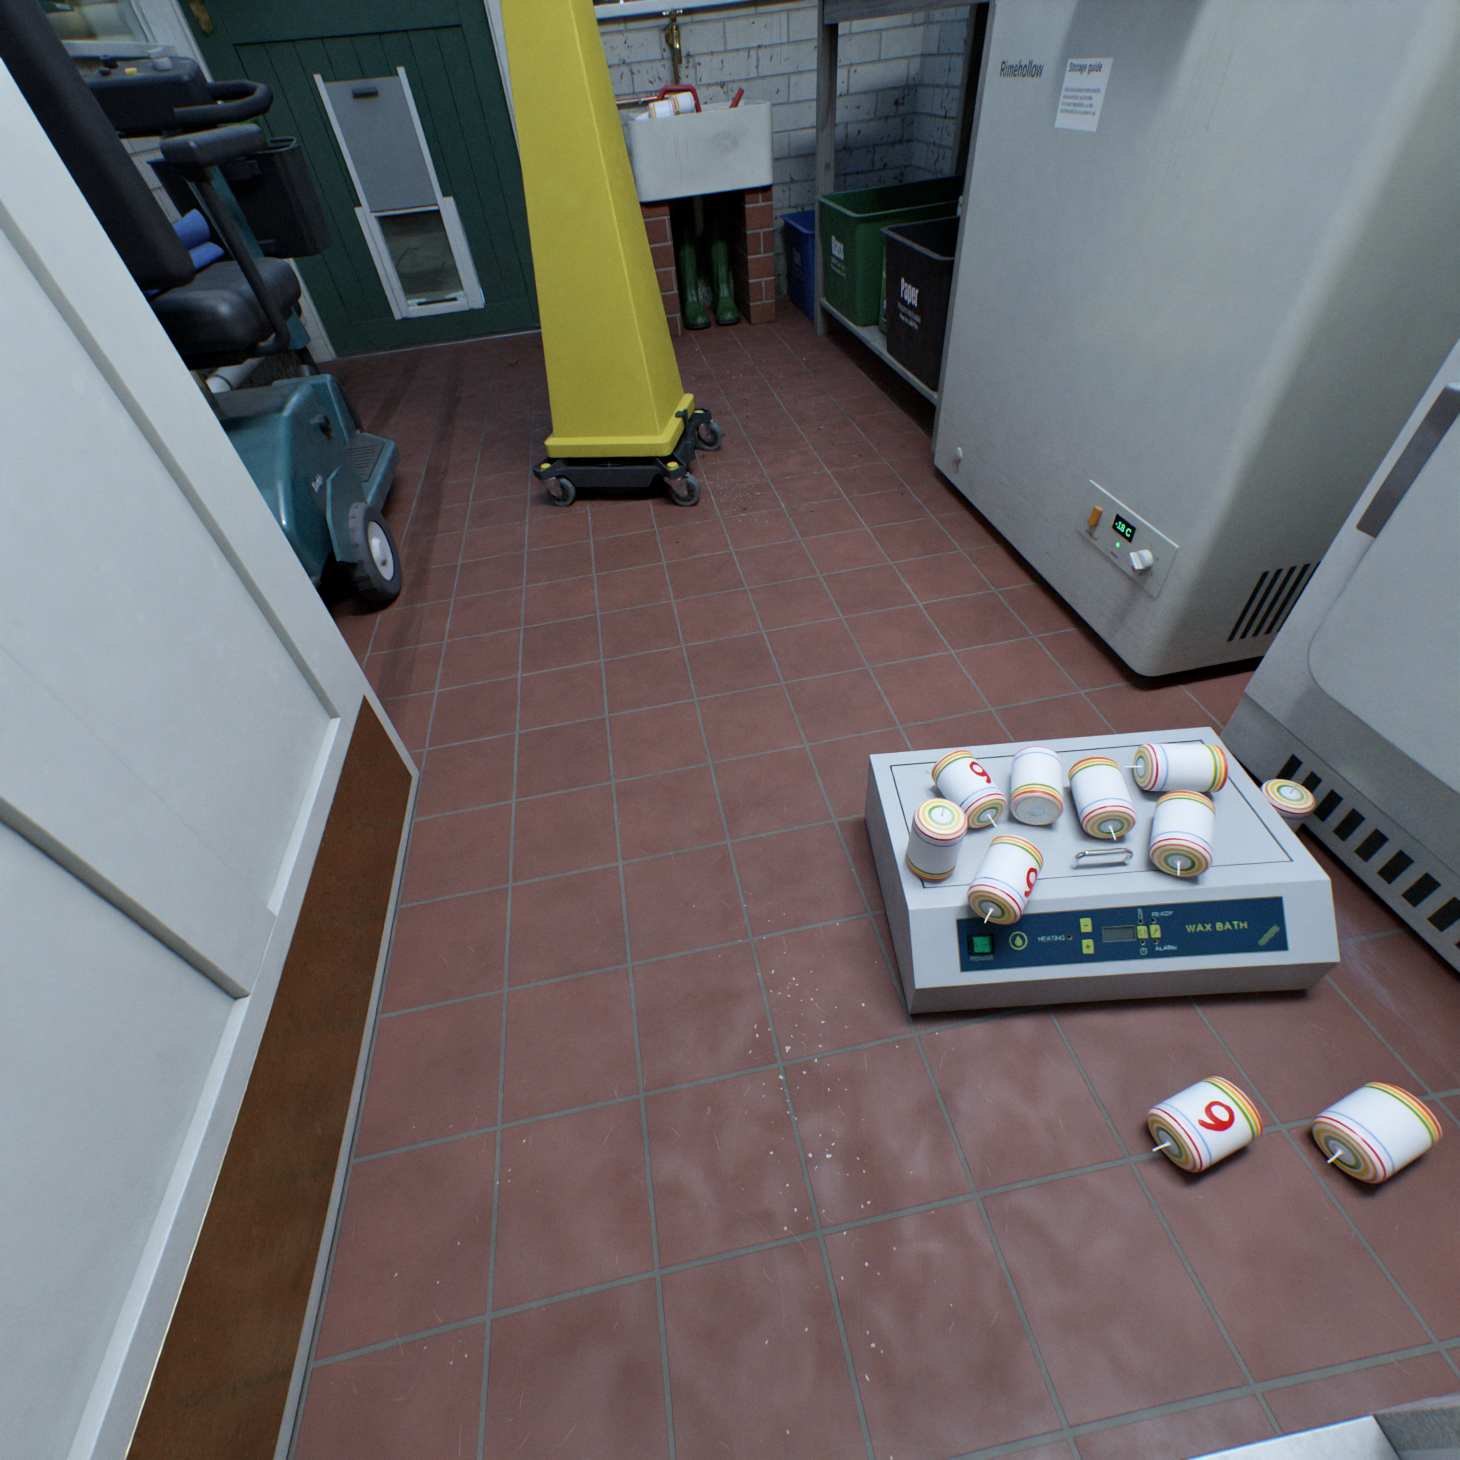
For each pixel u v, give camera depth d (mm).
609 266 1430
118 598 568
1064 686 1140
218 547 713
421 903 945
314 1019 702
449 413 2313
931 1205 657
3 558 478
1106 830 761
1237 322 820
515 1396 591
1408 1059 716
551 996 836
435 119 2503
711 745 1112
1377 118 657
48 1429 413
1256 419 826
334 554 1424
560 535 1648
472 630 1398
